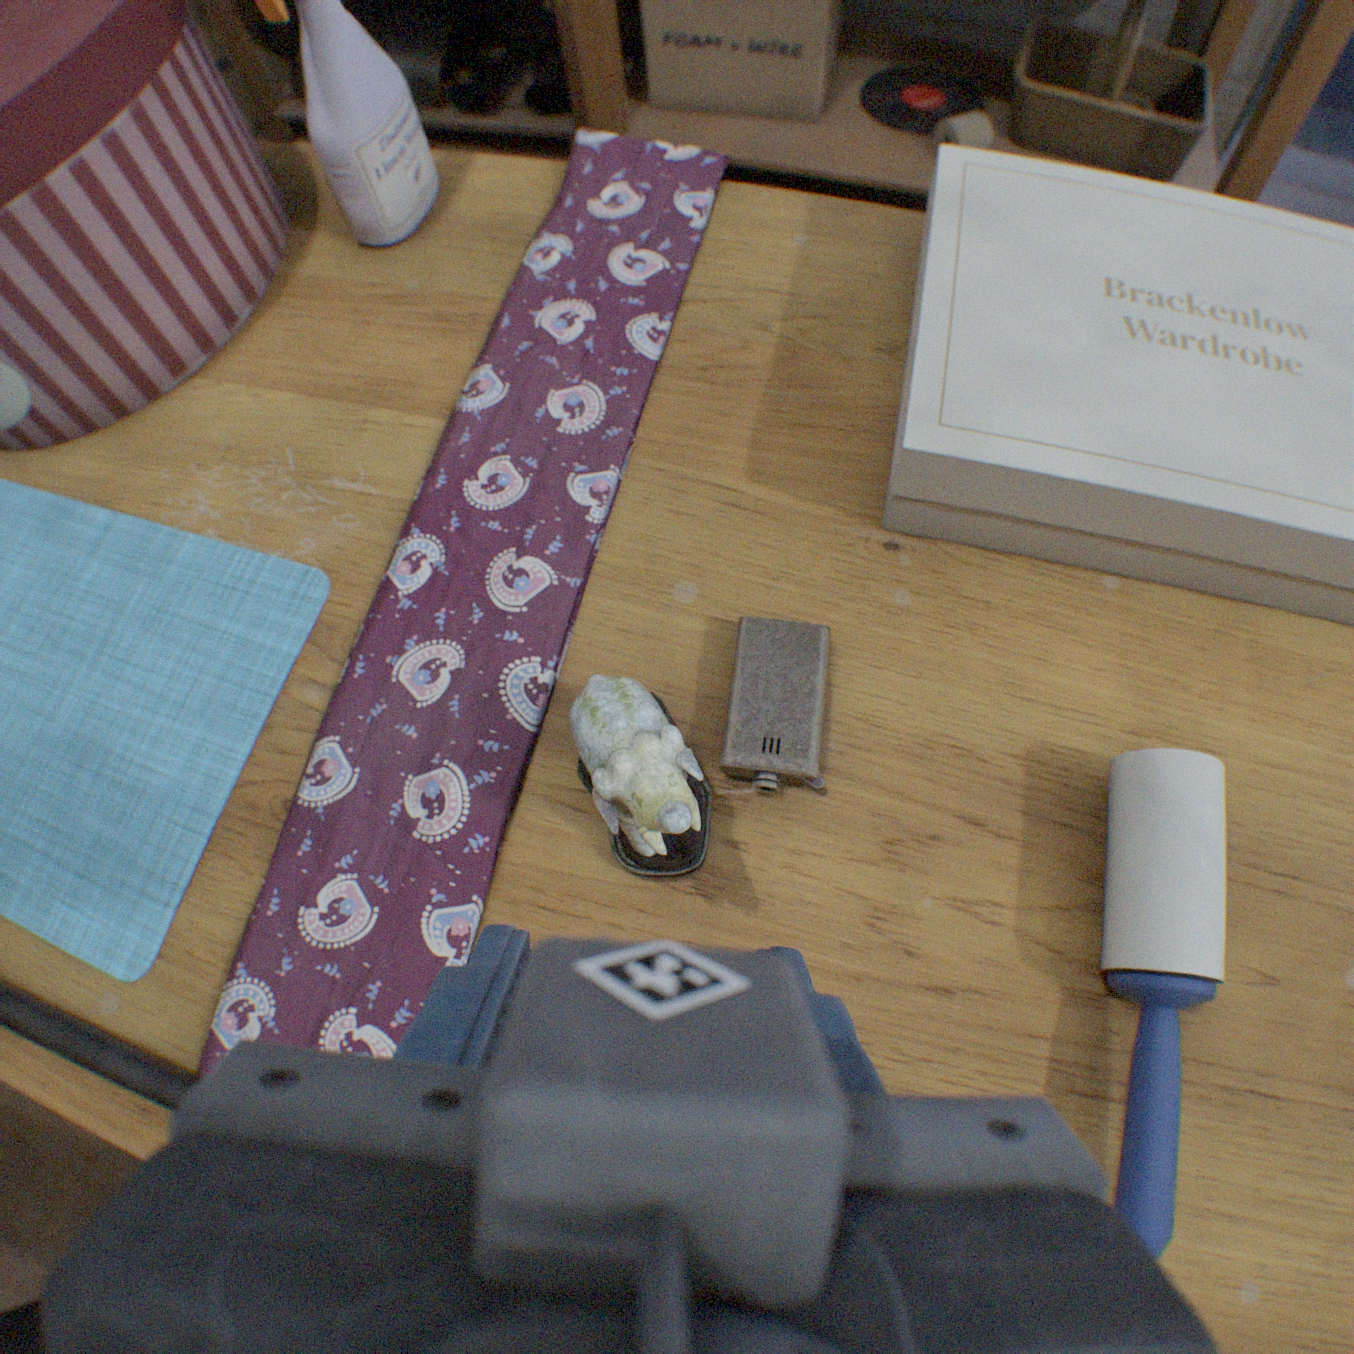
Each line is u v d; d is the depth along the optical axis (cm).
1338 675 42.2
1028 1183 8.8
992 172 47.7
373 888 41.0
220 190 52.0
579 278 56.0
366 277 58.7
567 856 41.6
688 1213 6.6
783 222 57.8
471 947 40.2
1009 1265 7.4
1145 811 35.9
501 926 18.3
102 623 48.7
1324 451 38.6
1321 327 41.8
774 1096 6.8
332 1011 38.7
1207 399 40.2
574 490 49.0
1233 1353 30.5
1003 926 38.8
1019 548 45.7
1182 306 42.7
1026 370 41.5
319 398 54.4
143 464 53.6
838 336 53.3
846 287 55.0
